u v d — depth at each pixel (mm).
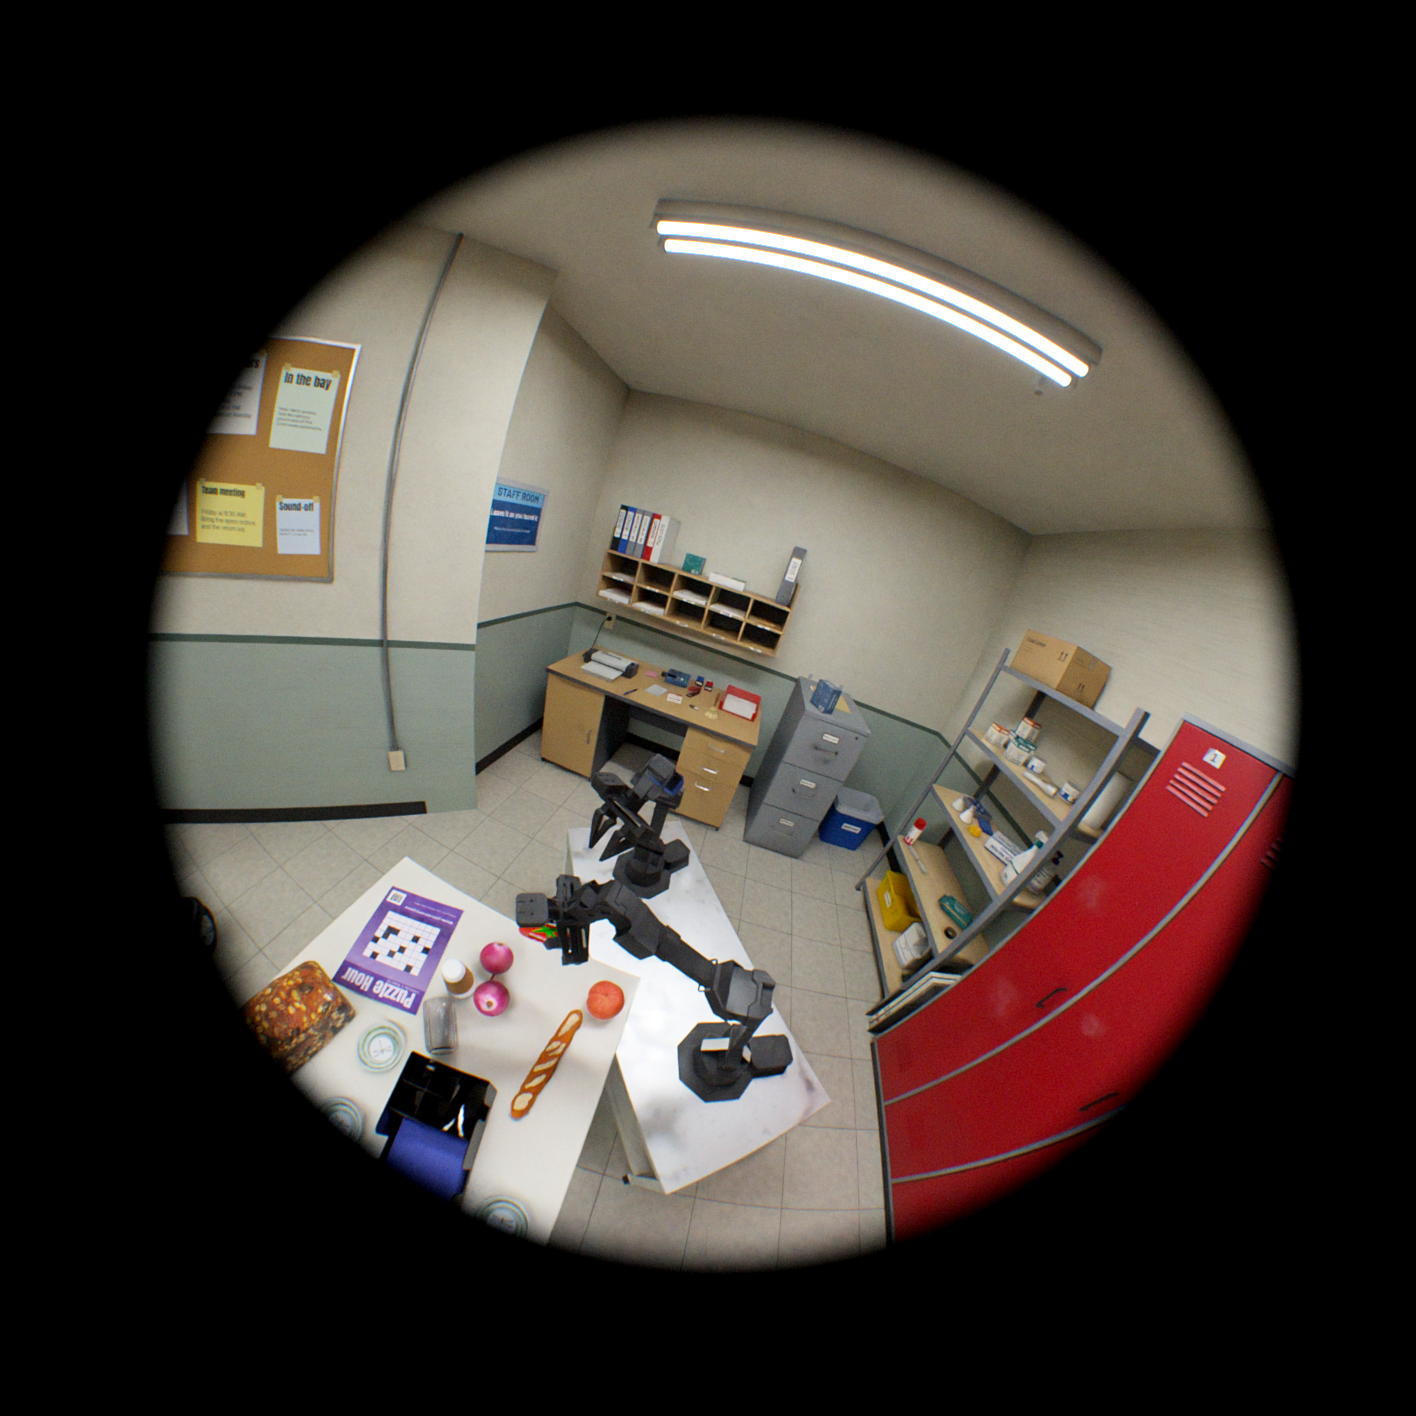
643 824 611
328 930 484
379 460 866
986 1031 743
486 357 891
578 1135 381
